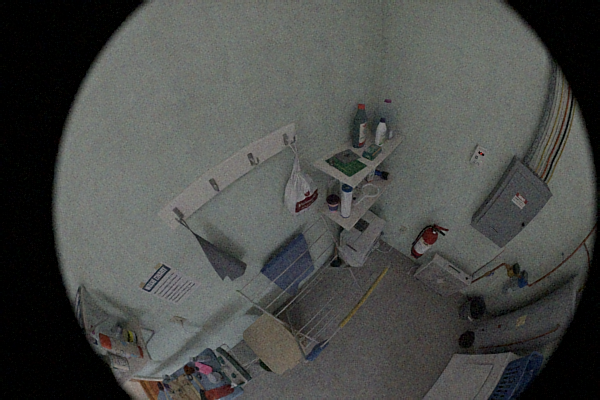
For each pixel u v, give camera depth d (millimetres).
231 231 662
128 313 260
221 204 563
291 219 976
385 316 1480
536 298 504
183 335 608
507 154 557
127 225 265
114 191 200
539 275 495
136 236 303
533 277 564
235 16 209
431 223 1350
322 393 954
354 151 921
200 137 384
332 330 1434
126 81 103
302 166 817
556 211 308
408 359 1114
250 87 414
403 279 1725
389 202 1601
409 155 1140
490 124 561
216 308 792
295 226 1048
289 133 625
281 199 822
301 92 568
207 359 551
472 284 1275
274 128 579
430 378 880
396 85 854
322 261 1850
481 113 570
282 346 894
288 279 1173
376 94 958
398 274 1772
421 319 1388
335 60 574
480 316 1051
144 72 136
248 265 865
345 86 718
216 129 412
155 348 395
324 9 350
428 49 542
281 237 989
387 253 1958
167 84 216
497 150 605
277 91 494
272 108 522
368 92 883
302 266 1260
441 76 613
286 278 1136
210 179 463
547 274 367
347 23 459
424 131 935
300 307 1607
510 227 654
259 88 439
